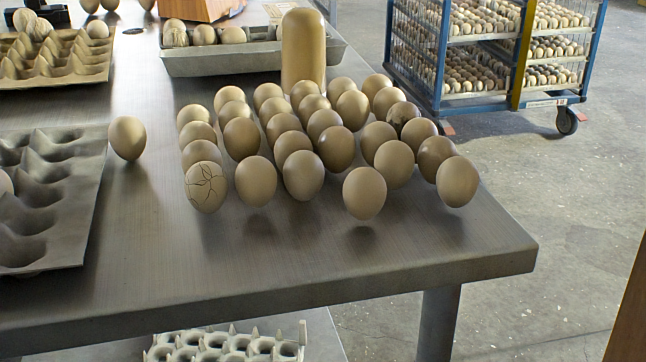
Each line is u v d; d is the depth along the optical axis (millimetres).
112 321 505
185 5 1246
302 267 550
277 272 544
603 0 2490
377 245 581
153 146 761
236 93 767
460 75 2683
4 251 533
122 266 550
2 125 812
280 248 575
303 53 812
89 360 1235
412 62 2853
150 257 562
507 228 607
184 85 947
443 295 652
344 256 565
